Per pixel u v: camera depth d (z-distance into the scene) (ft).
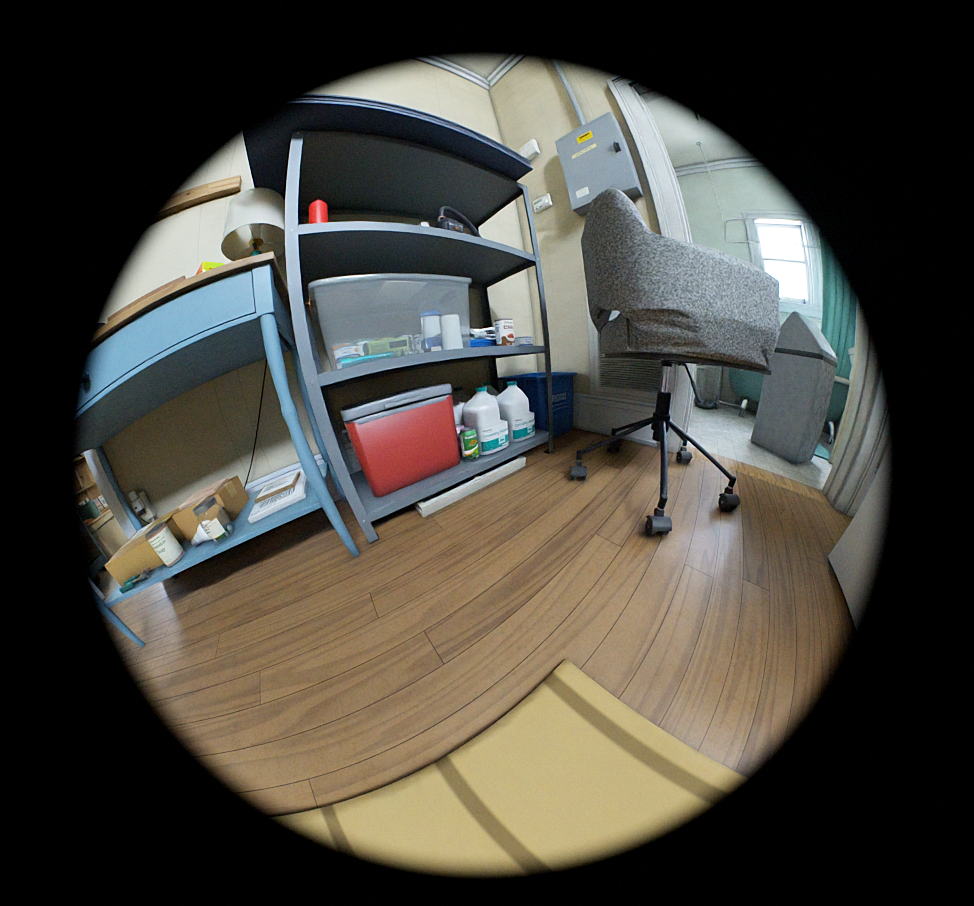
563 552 1.624
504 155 1.044
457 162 1.121
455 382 3.529
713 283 0.715
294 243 0.794
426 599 1.383
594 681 0.727
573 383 4.017
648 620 0.949
